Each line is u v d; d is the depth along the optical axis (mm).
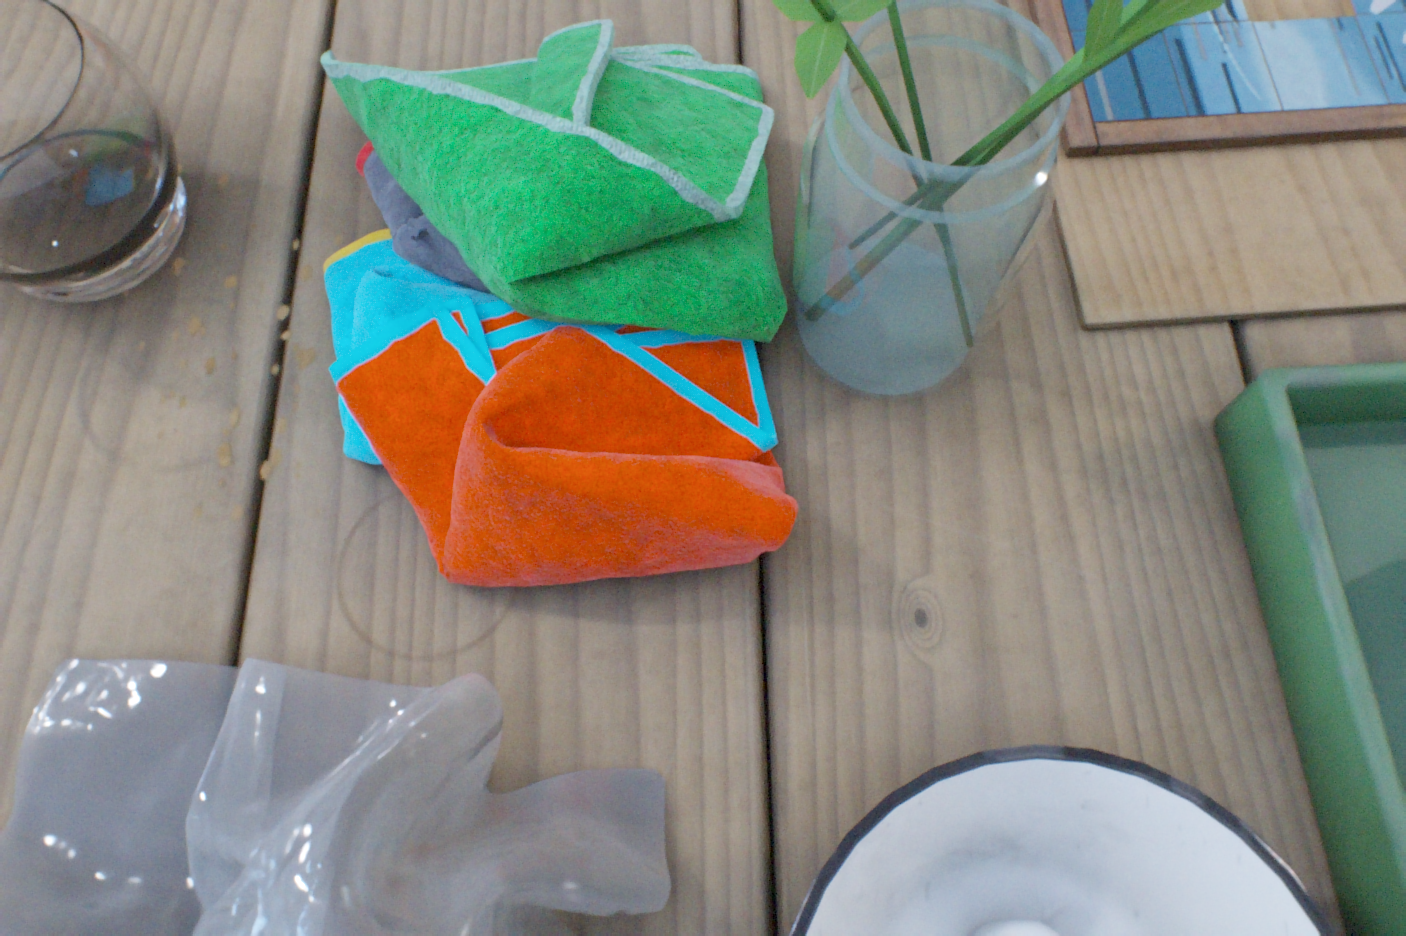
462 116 366
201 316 422
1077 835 323
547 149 353
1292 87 448
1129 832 314
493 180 353
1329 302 414
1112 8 214
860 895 307
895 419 402
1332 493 383
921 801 302
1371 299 415
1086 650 368
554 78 406
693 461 345
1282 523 354
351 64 394
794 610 374
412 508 390
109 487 394
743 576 379
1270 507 361
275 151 452
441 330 365
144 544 385
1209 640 369
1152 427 400
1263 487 365
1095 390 406
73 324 421
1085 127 439
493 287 354
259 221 439
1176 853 309
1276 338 414
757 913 337
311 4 484
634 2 483
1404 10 463
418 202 383
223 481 395
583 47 425
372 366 362
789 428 401
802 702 362
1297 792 350
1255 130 438
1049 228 434
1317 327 416
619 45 473
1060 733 357
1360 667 325
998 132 265
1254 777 351
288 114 460
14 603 377
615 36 475
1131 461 395
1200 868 306
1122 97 446
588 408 360
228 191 444
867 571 379
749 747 356
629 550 352
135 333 419
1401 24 460
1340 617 331
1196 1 162
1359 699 322
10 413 406
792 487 392
